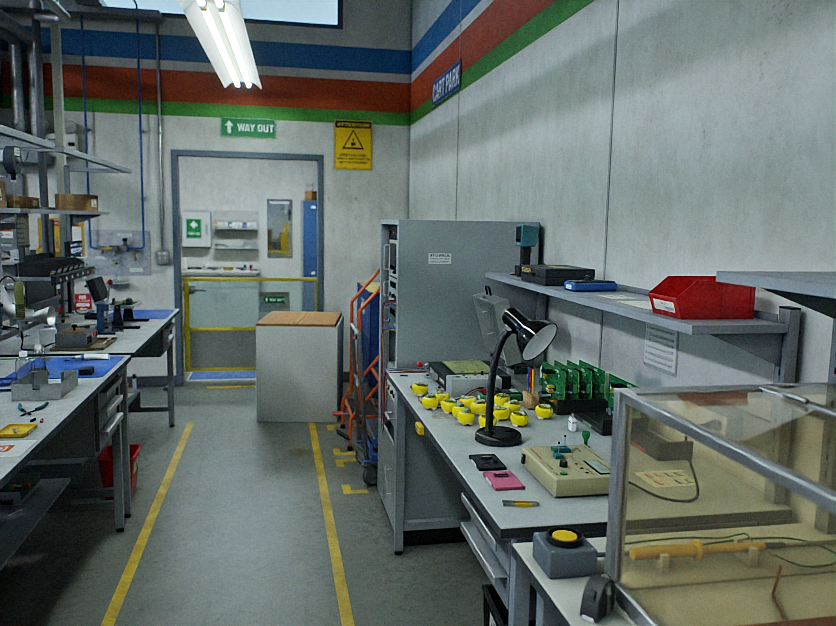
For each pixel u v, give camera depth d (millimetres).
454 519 3507
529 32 3691
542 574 1441
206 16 4139
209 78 6558
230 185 9727
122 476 3654
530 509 1767
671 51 2377
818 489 823
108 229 6558
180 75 6508
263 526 3766
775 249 1889
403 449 3405
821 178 1728
